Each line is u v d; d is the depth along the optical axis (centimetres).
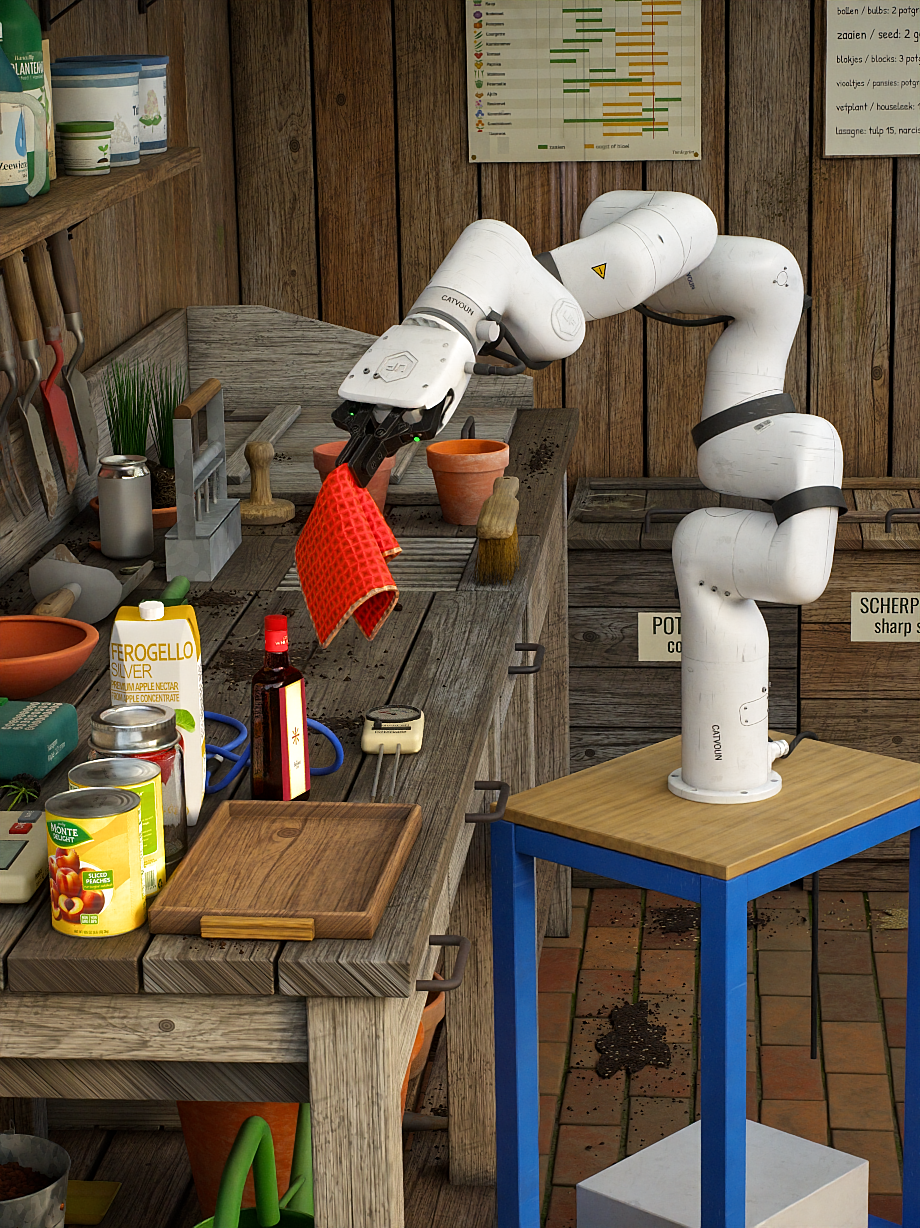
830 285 503.1
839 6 489.8
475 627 312.1
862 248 500.9
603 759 475.6
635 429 513.1
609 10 494.0
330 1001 216.4
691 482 501.0
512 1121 310.3
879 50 491.0
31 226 276.1
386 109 502.8
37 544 352.8
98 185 313.8
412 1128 340.9
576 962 451.3
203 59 478.4
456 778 257.9
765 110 496.6
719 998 285.5
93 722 233.7
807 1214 312.4
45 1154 298.3
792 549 291.0
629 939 460.6
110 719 235.3
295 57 502.0
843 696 468.8
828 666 467.8
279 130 505.5
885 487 497.7
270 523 366.6
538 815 298.5
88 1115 344.6
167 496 367.7
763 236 502.2
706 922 284.7
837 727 470.3
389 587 245.6
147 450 419.9
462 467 359.9
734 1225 292.3
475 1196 325.1
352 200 507.5
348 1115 218.6
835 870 479.7
